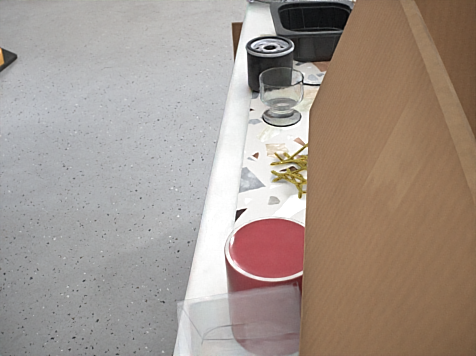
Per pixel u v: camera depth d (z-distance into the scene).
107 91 2.607
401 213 0.217
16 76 2.815
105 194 1.957
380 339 0.197
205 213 0.674
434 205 0.189
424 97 0.230
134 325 1.476
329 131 0.392
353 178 0.298
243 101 0.893
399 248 0.208
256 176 0.722
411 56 0.262
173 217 1.838
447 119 0.201
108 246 1.736
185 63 2.814
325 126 0.411
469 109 0.481
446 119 0.201
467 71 0.461
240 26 1.500
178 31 3.181
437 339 0.157
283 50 0.858
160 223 1.816
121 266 1.662
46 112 2.474
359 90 0.343
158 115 2.394
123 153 2.165
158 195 1.938
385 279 0.211
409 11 0.292
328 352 0.247
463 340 0.143
